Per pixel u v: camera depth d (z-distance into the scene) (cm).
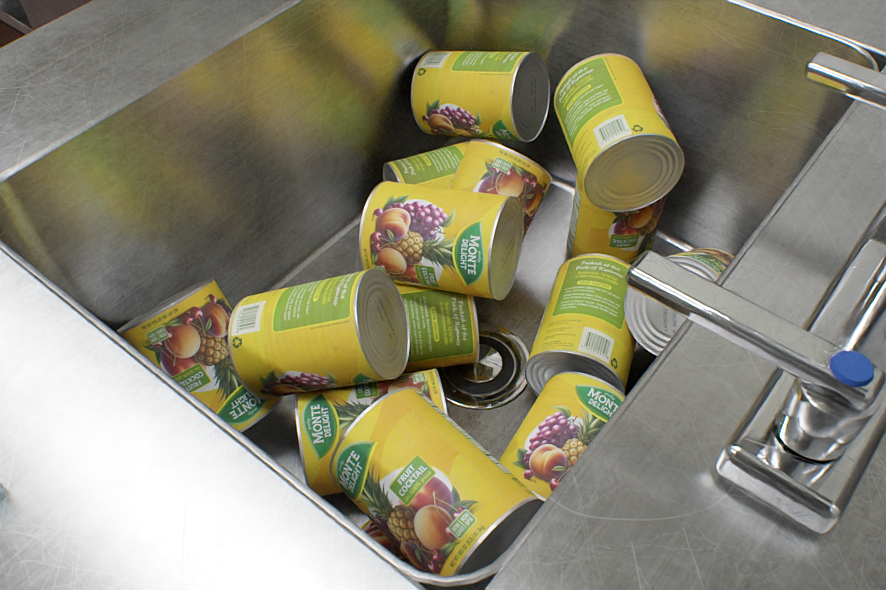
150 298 60.5
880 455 34.4
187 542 32.4
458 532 42.2
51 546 32.3
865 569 31.3
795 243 42.3
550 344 59.3
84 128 49.2
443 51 73.3
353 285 52.7
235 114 58.5
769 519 32.7
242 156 61.1
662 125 59.2
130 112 51.2
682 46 62.2
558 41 69.6
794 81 58.1
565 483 33.9
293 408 63.9
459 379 65.4
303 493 33.7
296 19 58.8
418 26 70.7
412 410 46.8
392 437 45.4
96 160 50.9
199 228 61.1
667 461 34.4
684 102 65.2
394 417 46.2
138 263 57.9
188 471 34.4
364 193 76.4
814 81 41.7
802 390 30.2
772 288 40.4
